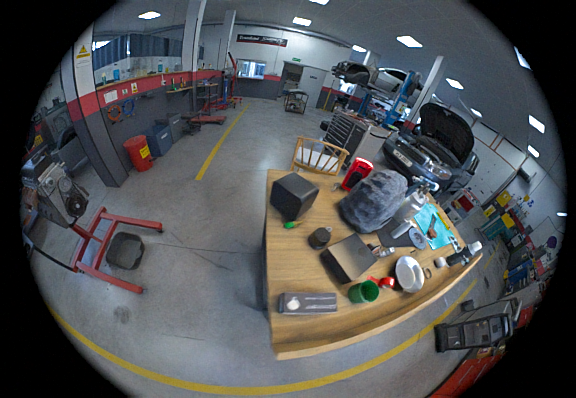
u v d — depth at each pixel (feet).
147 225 3.064
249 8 6.917
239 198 5.220
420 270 1.295
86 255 1.809
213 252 3.619
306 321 0.915
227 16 7.403
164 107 6.175
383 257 1.501
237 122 10.580
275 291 1.066
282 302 0.910
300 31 12.113
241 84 18.139
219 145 7.553
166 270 2.829
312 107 22.217
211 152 6.924
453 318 2.400
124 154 4.162
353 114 7.743
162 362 1.086
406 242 1.720
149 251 2.978
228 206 4.857
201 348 1.757
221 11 6.910
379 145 7.071
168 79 5.397
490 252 6.103
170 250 3.245
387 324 0.740
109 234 2.389
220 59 11.701
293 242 1.449
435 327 2.437
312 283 1.175
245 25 10.829
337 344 0.629
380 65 18.838
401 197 1.458
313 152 5.758
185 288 2.699
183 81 6.956
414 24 3.840
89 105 1.525
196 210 4.413
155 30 6.963
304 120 14.448
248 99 18.454
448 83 10.108
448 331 1.934
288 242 1.437
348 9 5.298
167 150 6.263
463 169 6.926
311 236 1.441
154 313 1.931
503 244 7.989
